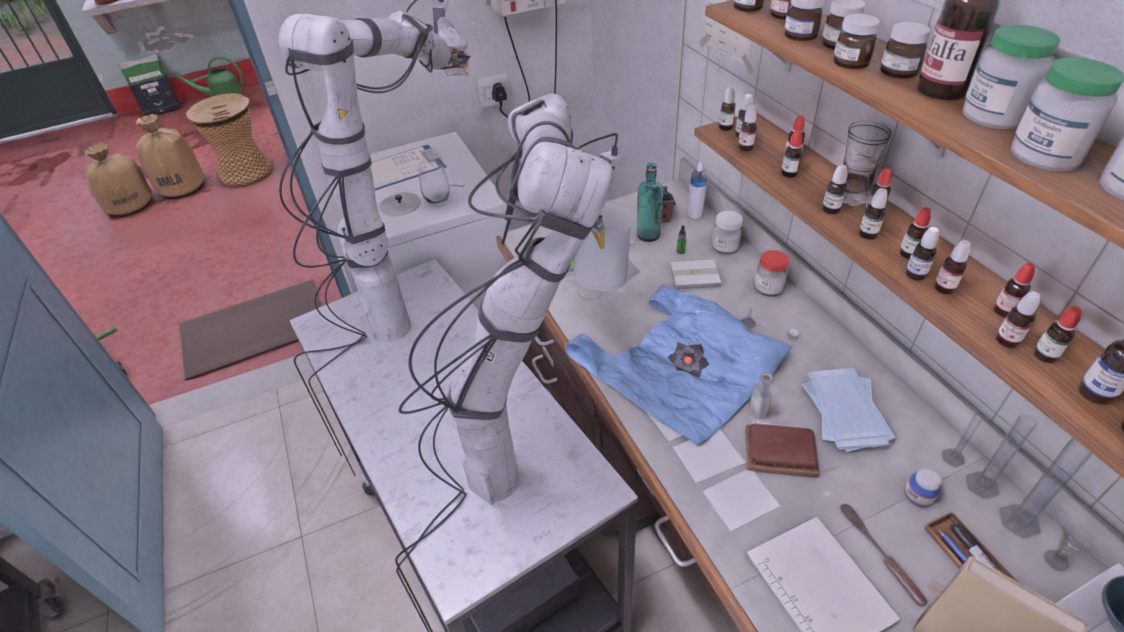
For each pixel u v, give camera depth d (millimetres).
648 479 1248
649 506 1969
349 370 1532
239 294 3029
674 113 1880
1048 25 886
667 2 1727
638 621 1871
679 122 1871
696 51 1679
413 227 1754
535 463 1319
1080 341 967
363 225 1347
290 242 3302
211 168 3897
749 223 1689
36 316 1811
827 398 1308
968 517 1134
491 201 1822
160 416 2522
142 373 2696
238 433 2442
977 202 1079
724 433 1293
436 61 1531
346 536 2114
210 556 2087
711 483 1214
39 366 1736
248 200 3613
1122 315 920
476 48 2069
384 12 1889
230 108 3595
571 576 1650
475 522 1232
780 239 1613
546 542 1195
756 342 1400
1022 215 1013
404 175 1940
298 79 1906
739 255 1686
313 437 2410
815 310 1526
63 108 4400
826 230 1196
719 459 1250
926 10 1049
